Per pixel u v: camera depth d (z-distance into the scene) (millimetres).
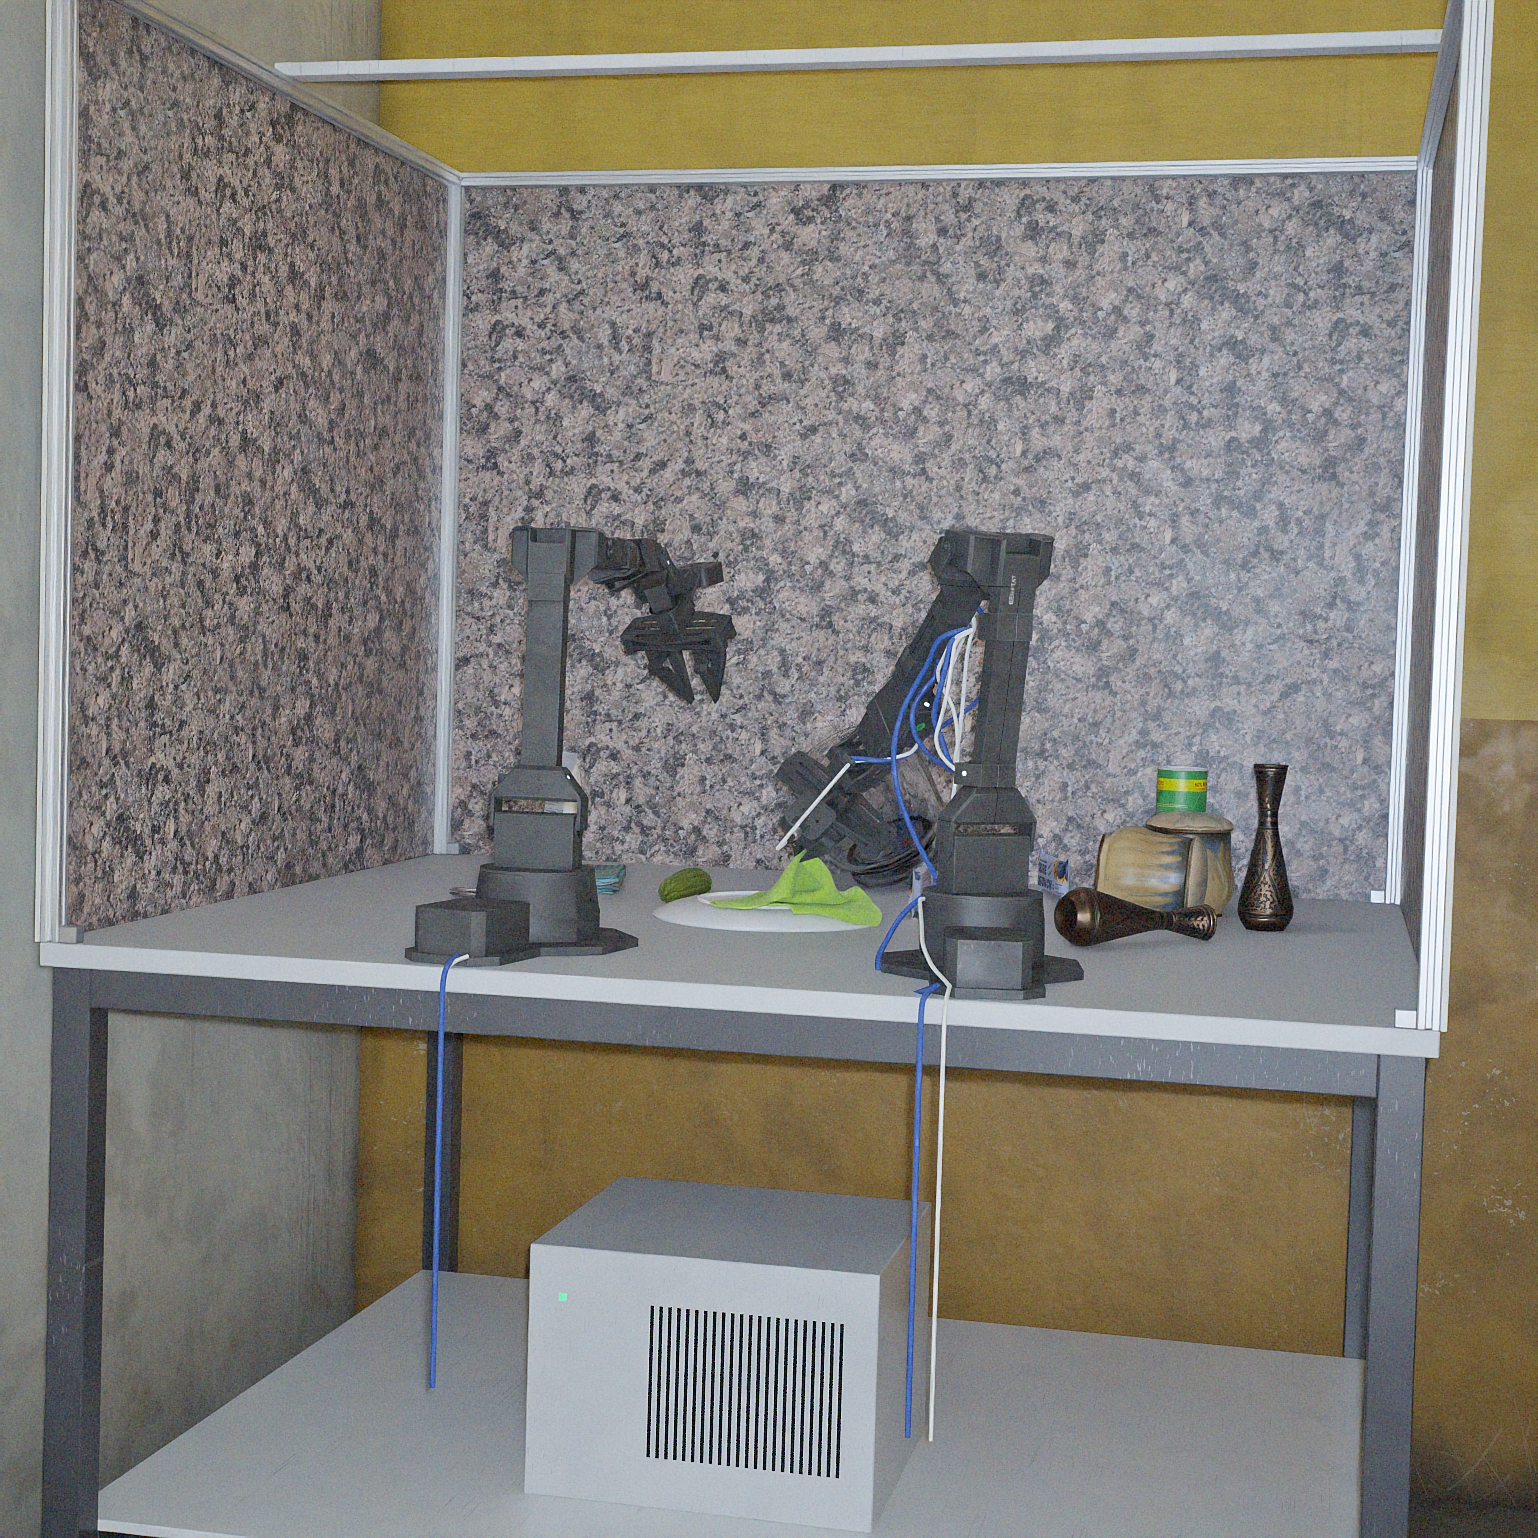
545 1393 2623
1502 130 3288
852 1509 2549
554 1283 2616
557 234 3481
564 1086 3614
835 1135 3533
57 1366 2484
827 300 3393
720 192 3423
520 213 3492
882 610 3393
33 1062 2679
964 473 3359
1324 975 2494
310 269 3039
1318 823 3267
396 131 3604
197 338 2745
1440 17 3298
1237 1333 3427
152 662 2670
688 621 2960
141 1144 2952
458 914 2378
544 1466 2627
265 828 2973
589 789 3504
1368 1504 2185
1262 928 2868
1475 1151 3351
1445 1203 3362
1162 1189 3440
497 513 3519
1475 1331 3361
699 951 2534
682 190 3435
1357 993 2369
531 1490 2632
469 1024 2366
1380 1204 2171
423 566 3458
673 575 2910
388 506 3321
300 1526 2522
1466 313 2114
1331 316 3236
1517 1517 3313
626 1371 2601
